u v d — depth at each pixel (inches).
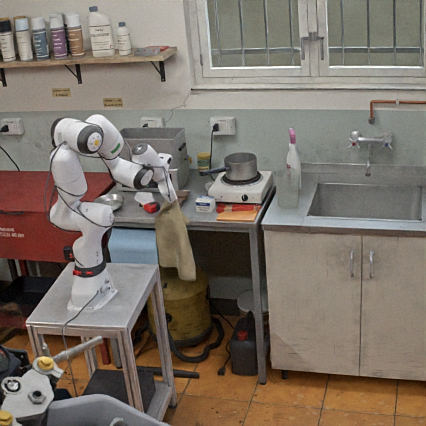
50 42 140.25
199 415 126.82
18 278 157.67
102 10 134.33
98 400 67.26
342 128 131.39
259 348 129.79
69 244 132.43
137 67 137.49
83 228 104.05
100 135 98.41
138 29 134.05
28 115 148.97
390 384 129.53
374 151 131.54
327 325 123.72
